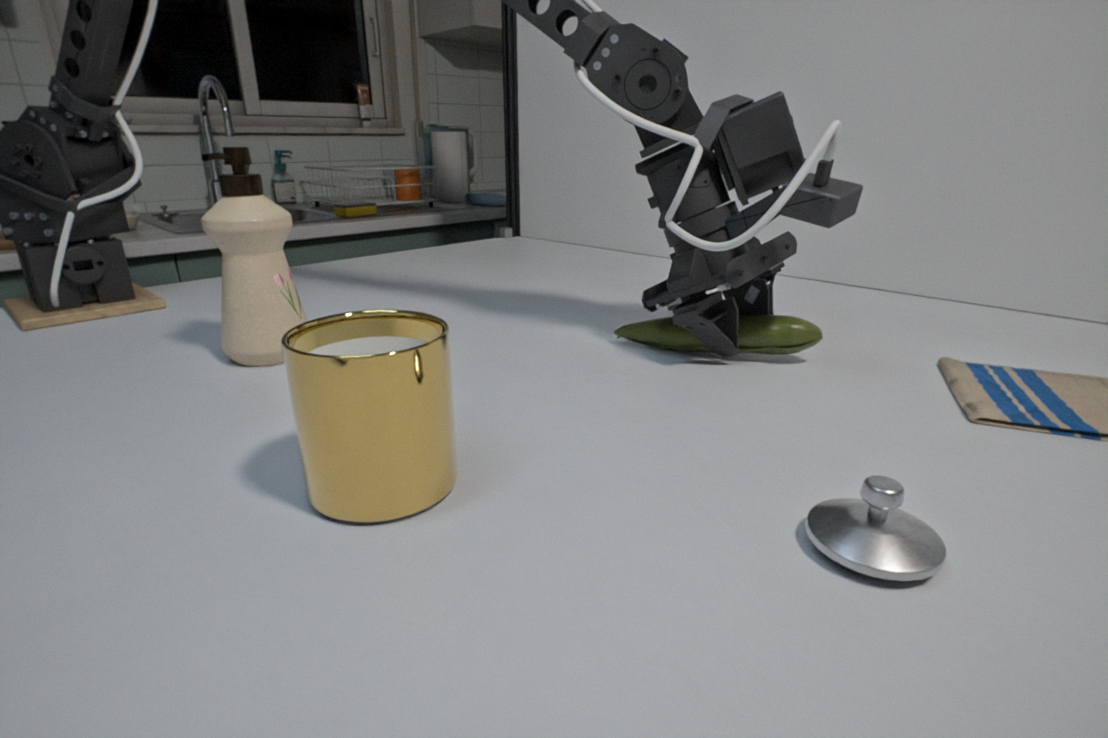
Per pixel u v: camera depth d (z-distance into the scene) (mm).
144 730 201
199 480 348
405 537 298
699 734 199
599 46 469
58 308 651
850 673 222
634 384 484
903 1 693
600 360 537
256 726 202
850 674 222
